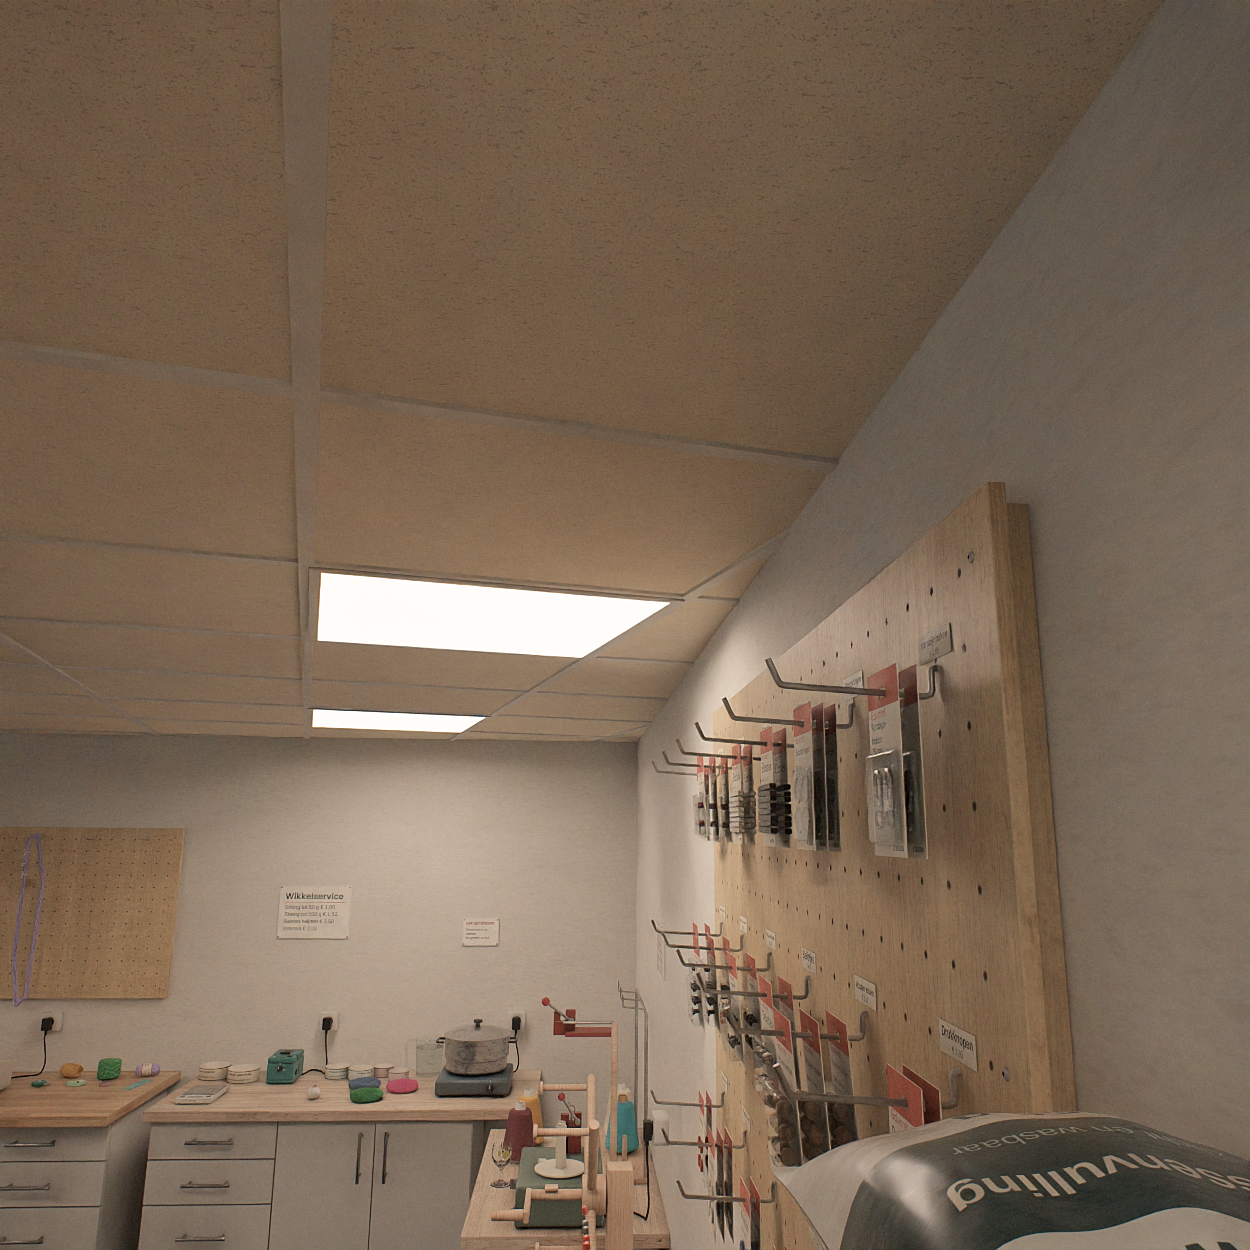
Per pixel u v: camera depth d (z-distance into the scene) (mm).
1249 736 399
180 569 1520
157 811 4223
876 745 670
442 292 728
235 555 1429
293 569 1514
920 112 542
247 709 3325
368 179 602
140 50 503
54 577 1576
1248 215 406
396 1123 3499
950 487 728
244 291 729
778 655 1341
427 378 867
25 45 501
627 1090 3365
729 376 858
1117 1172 294
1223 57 424
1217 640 420
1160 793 459
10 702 3193
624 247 670
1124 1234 267
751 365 838
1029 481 600
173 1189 3413
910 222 640
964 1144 336
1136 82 491
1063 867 548
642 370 849
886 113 543
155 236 662
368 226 649
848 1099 602
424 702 3098
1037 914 536
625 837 4315
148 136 566
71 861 4132
